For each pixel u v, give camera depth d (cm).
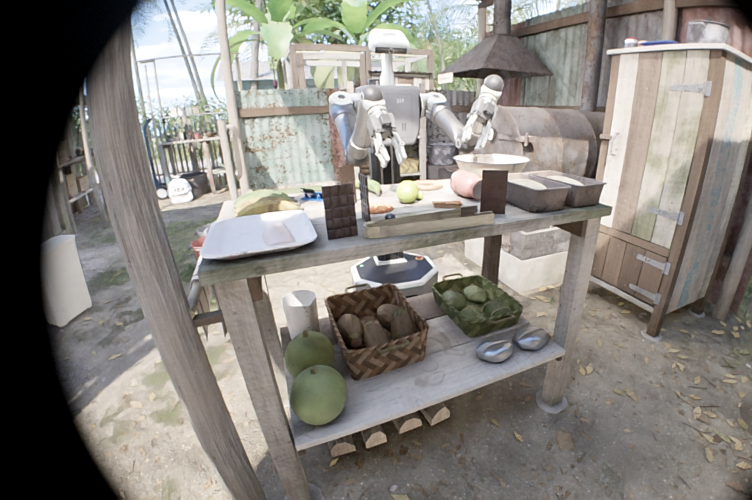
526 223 91.2
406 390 104.9
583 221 104.0
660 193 161.5
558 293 225.7
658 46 143.7
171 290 60.5
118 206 50.8
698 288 184.2
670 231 160.3
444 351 122.1
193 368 66.6
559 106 282.7
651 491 101.5
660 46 142.8
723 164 149.9
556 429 127.5
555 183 101.2
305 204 104.8
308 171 339.3
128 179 50.3
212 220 369.3
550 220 94.7
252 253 65.7
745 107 143.5
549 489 105.2
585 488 104.8
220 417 73.9
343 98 148.1
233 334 69.6
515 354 120.7
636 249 179.6
